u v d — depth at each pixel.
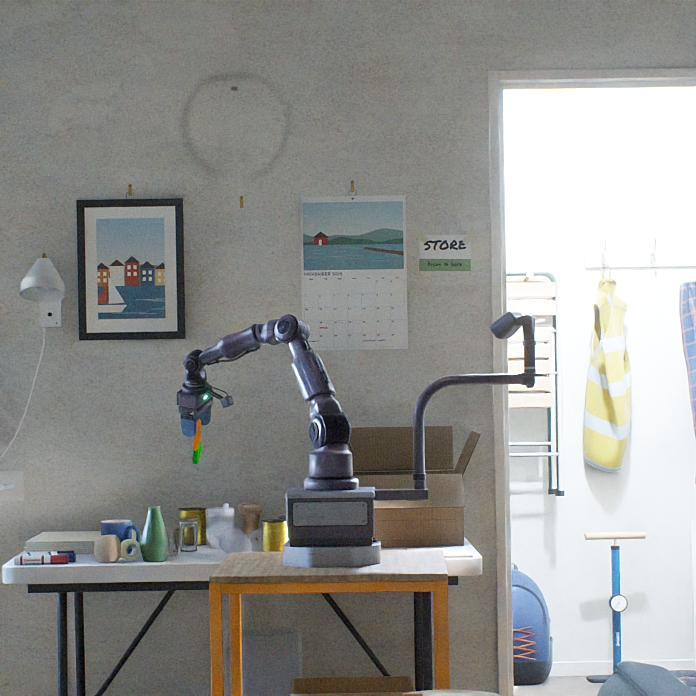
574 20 5.728
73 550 5.363
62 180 5.704
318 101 5.716
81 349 5.705
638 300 7.757
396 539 5.404
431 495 5.350
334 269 5.708
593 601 7.754
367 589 4.519
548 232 7.751
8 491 5.693
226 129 5.712
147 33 5.708
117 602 5.707
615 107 7.756
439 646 4.513
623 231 7.756
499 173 5.713
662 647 7.759
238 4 5.712
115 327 5.691
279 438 5.714
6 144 5.701
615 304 7.646
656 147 7.758
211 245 5.711
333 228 5.708
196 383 5.089
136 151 5.707
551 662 7.556
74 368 5.704
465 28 5.723
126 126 5.707
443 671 4.513
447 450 5.659
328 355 5.717
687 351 7.686
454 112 5.723
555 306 7.599
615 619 7.610
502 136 5.770
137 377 5.707
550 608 7.752
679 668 7.746
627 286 7.756
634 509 7.757
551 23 5.727
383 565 4.700
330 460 4.736
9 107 5.701
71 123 5.704
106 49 5.706
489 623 5.725
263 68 5.713
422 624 5.200
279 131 5.714
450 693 3.527
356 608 5.718
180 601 5.710
